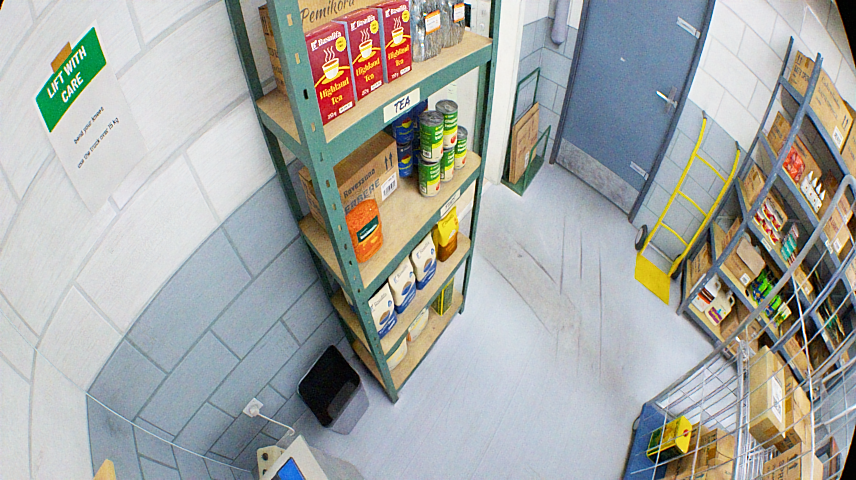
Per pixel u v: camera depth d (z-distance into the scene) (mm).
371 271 780
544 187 2353
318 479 657
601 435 1252
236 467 1089
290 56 331
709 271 1232
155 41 330
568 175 2444
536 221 2140
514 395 1455
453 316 1625
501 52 1681
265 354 1011
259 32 530
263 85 609
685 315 1557
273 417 1210
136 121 361
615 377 1423
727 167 1127
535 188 2347
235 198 674
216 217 644
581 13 1577
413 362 1466
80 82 201
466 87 2091
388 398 1486
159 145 433
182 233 565
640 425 1106
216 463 935
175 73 403
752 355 505
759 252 887
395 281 1044
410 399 1481
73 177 247
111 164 333
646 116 1605
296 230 915
